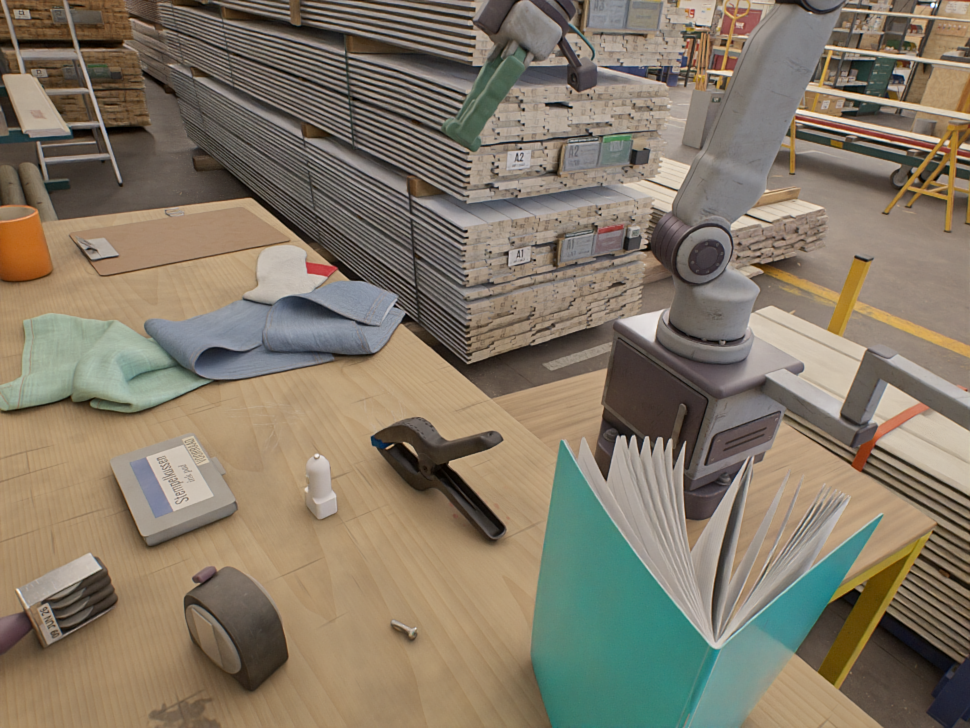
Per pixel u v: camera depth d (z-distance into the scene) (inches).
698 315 31.31
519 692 17.99
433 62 93.56
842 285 143.24
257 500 23.74
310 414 28.55
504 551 22.45
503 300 93.87
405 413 29.13
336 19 97.62
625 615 12.41
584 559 13.85
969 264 162.33
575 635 14.80
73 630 18.56
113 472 24.46
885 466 57.09
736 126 27.06
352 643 18.95
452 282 91.88
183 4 173.38
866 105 382.45
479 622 19.88
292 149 126.88
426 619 19.84
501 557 22.21
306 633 19.12
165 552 21.34
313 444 26.77
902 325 126.95
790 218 140.25
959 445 57.27
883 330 124.28
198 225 47.58
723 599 11.28
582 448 14.84
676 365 31.83
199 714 16.81
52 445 25.54
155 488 22.92
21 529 21.72
